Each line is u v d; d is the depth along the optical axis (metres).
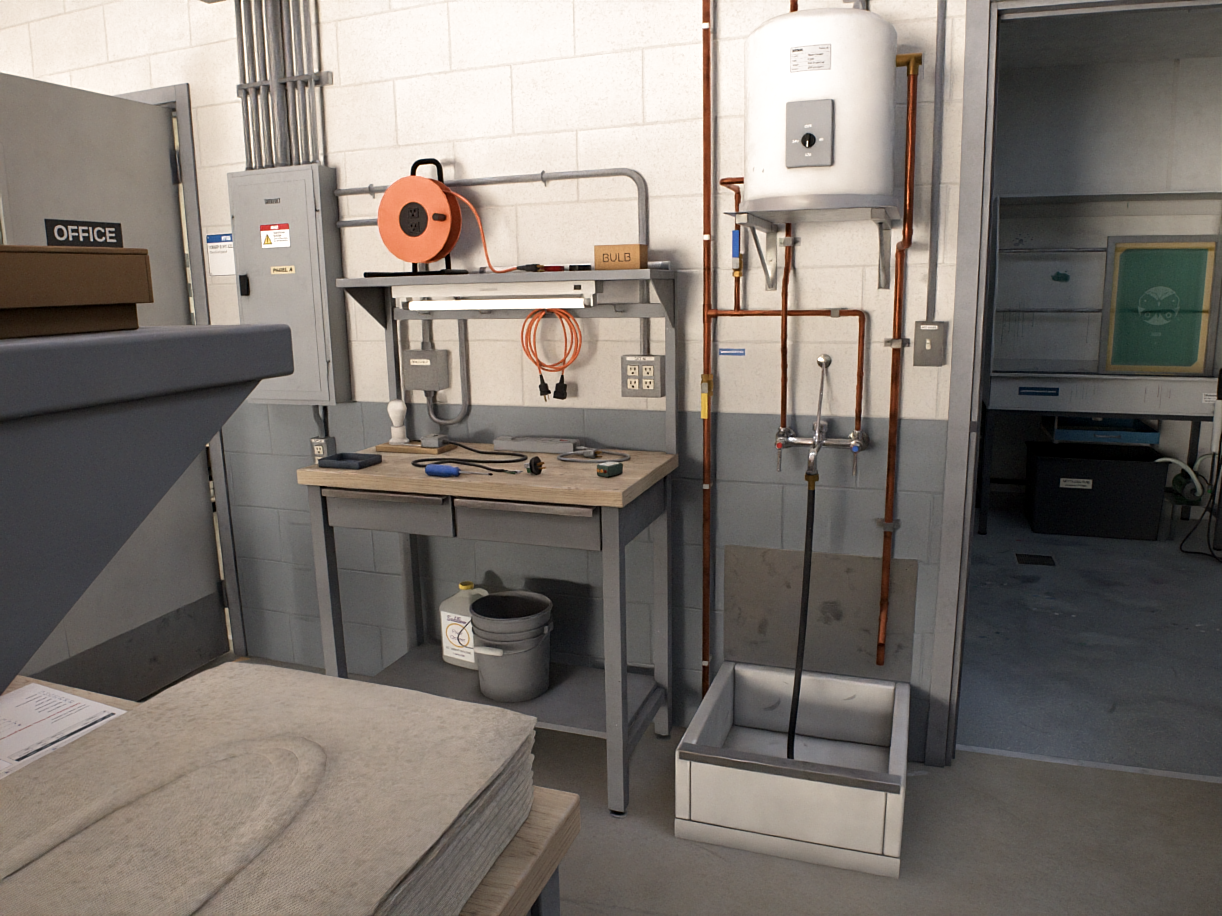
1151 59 4.521
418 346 2.765
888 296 2.251
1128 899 1.866
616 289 2.502
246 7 2.674
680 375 2.487
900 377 2.281
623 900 1.932
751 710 2.572
